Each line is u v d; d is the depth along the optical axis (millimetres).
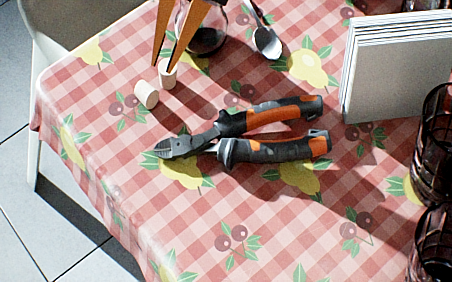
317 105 930
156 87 978
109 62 997
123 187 902
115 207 904
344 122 955
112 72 989
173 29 1028
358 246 869
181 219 882
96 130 942
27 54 2034
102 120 950
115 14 1502
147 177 910
